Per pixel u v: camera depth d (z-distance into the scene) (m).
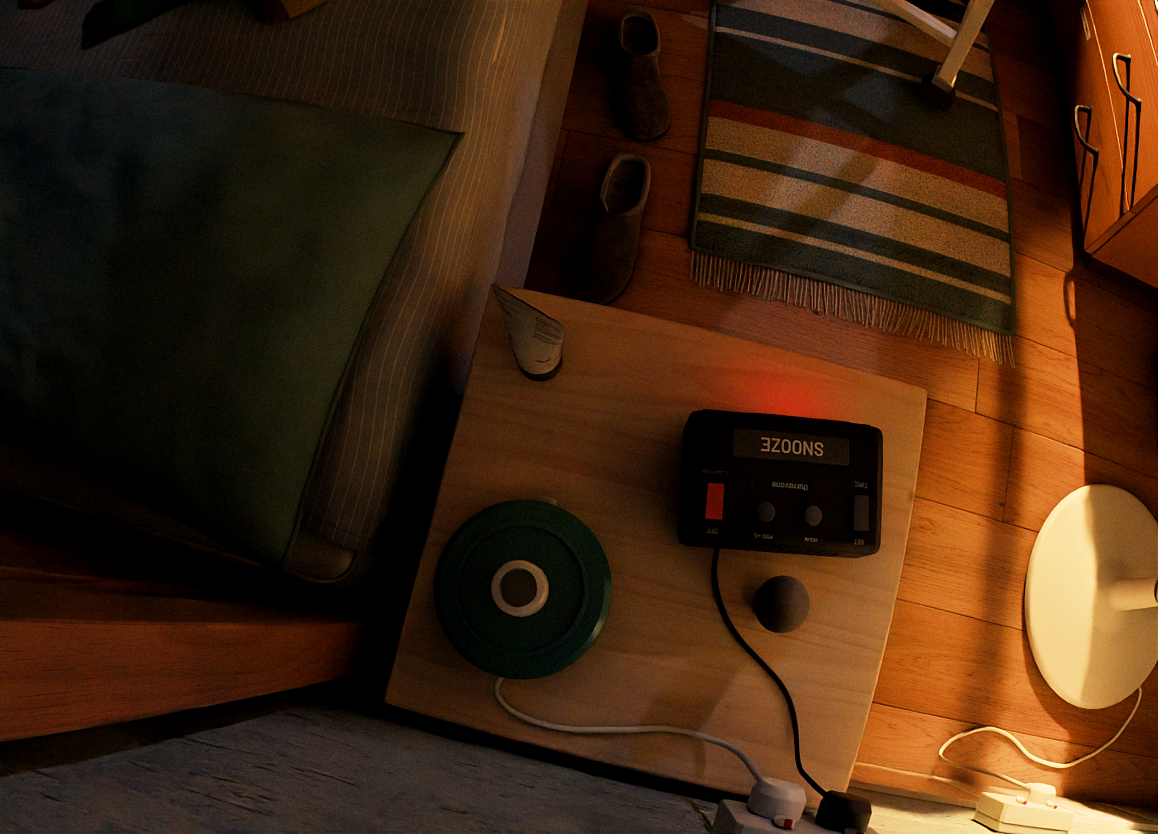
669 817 0.580
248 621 0.519
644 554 0.705
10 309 0.748
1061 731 1.039
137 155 0.721
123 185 0.723
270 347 0.693
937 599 1.130
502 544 0.689
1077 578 1.039
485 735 0.776
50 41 0.943
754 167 1.274
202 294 0.701
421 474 0.864
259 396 0.694
